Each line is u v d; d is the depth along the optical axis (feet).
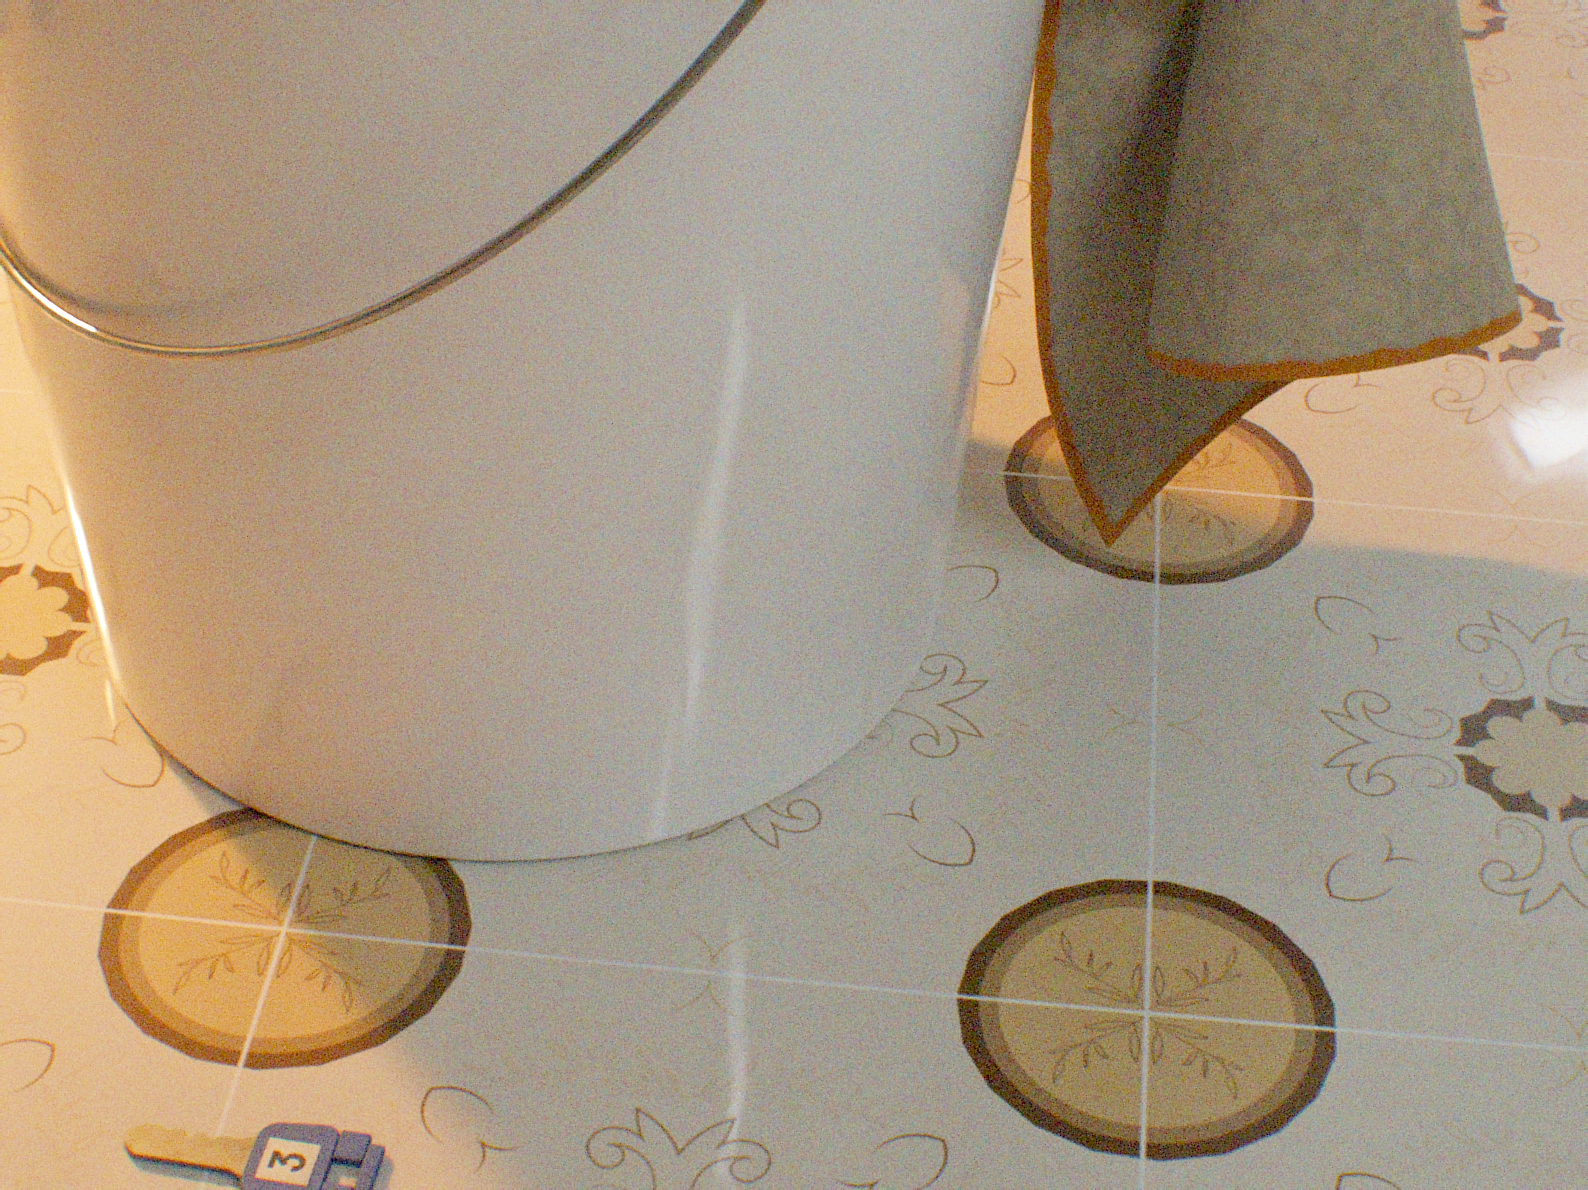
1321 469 2.652
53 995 2.125
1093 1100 2.074
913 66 1.895
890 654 2.316
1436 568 2.546
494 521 2.001
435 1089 2.068
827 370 2.019
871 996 2.147
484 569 2.031
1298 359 2.157
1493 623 2.490
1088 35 2.177
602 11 1.740
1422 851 2.275
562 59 1.757
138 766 2.315
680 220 1.862
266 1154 2.006
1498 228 2.226
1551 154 3.093
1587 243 2.959
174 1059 2.081
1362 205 2.124
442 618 2.063
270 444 1.983
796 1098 2.070
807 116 1.856
